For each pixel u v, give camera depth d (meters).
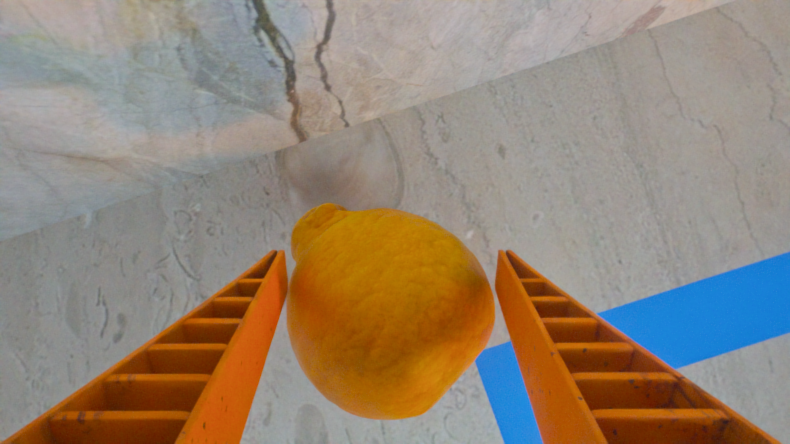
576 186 0.279
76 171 0.239
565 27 0.256
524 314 0.125
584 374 0.098
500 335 0.268
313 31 0.191
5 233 0.284
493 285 0.273
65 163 0.228
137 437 0.088
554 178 0.281
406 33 0.213
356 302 0.137
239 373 0.109
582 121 0.285
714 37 0.289
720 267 0.267
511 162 0.284
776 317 0.261
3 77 0.161
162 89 0.196
